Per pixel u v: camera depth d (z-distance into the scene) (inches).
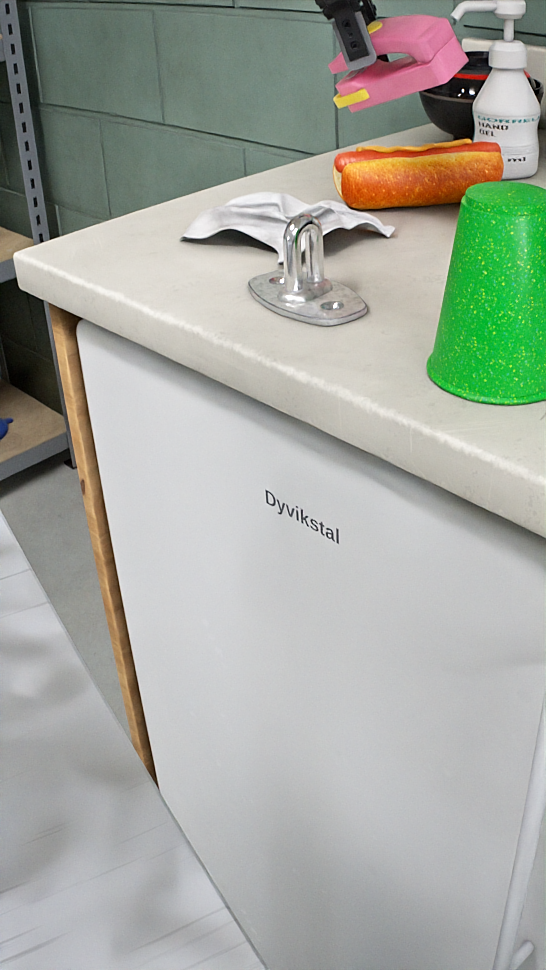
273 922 40.75
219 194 34.79
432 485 22.63
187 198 34.60
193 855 12.85
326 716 29.91
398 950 33.07
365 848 31.63
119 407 31.70
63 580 74.08
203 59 56.91
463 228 20.00
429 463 20.48
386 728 27.67
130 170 67.22
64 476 86.57
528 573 20.97
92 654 66.99
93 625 69.56
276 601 29.30
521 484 18.76
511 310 19.97
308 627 28.56
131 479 33.13
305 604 28.17
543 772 20.60
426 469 20.62
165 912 12.09
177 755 40.49
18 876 12.61
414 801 28.16
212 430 28.09
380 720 27.73
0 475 82.05
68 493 84.22
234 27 53.83
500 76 33.41
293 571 27.93
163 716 39.80
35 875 12.62
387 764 28.43
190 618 34.10
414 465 20.85
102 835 13.18
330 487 25.03
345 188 31.56
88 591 72.83
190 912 12.08
